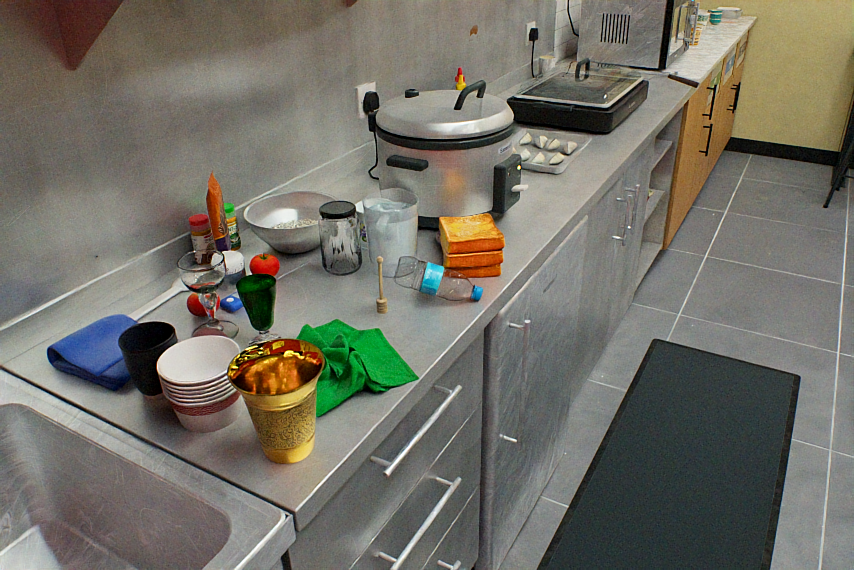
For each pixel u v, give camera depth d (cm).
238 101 147.7
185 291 133.4
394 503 116.7
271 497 86.4
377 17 184.8
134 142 127.0
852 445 217.7
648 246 315.8
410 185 150.1
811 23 417.3
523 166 188.0
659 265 328.9
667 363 258.8
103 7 102.0
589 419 233.0
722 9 424.9
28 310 115.7
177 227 140.8
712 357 261.3
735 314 288.9
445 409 115.5
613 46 297.8
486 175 149.6
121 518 101.1
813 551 182.4
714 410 234.3
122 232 129.2
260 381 93.0
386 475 102.1
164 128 132.3
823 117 436.5
